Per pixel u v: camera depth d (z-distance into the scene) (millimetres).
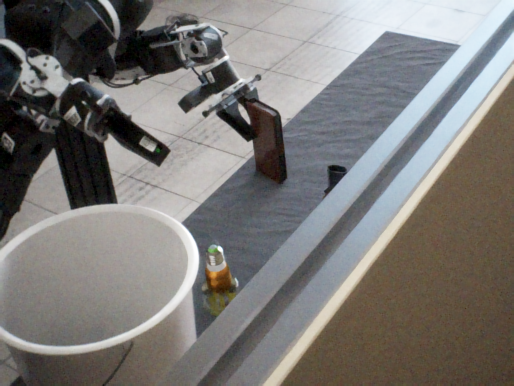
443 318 544
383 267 437
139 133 1128
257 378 368
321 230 446
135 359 1066
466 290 574
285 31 4077
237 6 4336
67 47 1184
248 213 1641
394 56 2102
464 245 548
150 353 1079
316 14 4205
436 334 539
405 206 458
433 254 500
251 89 1703
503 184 595
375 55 2112
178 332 1115
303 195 1676
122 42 1625
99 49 1216
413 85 1986
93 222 1241
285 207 1649
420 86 1980
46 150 1205
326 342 397
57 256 1240
